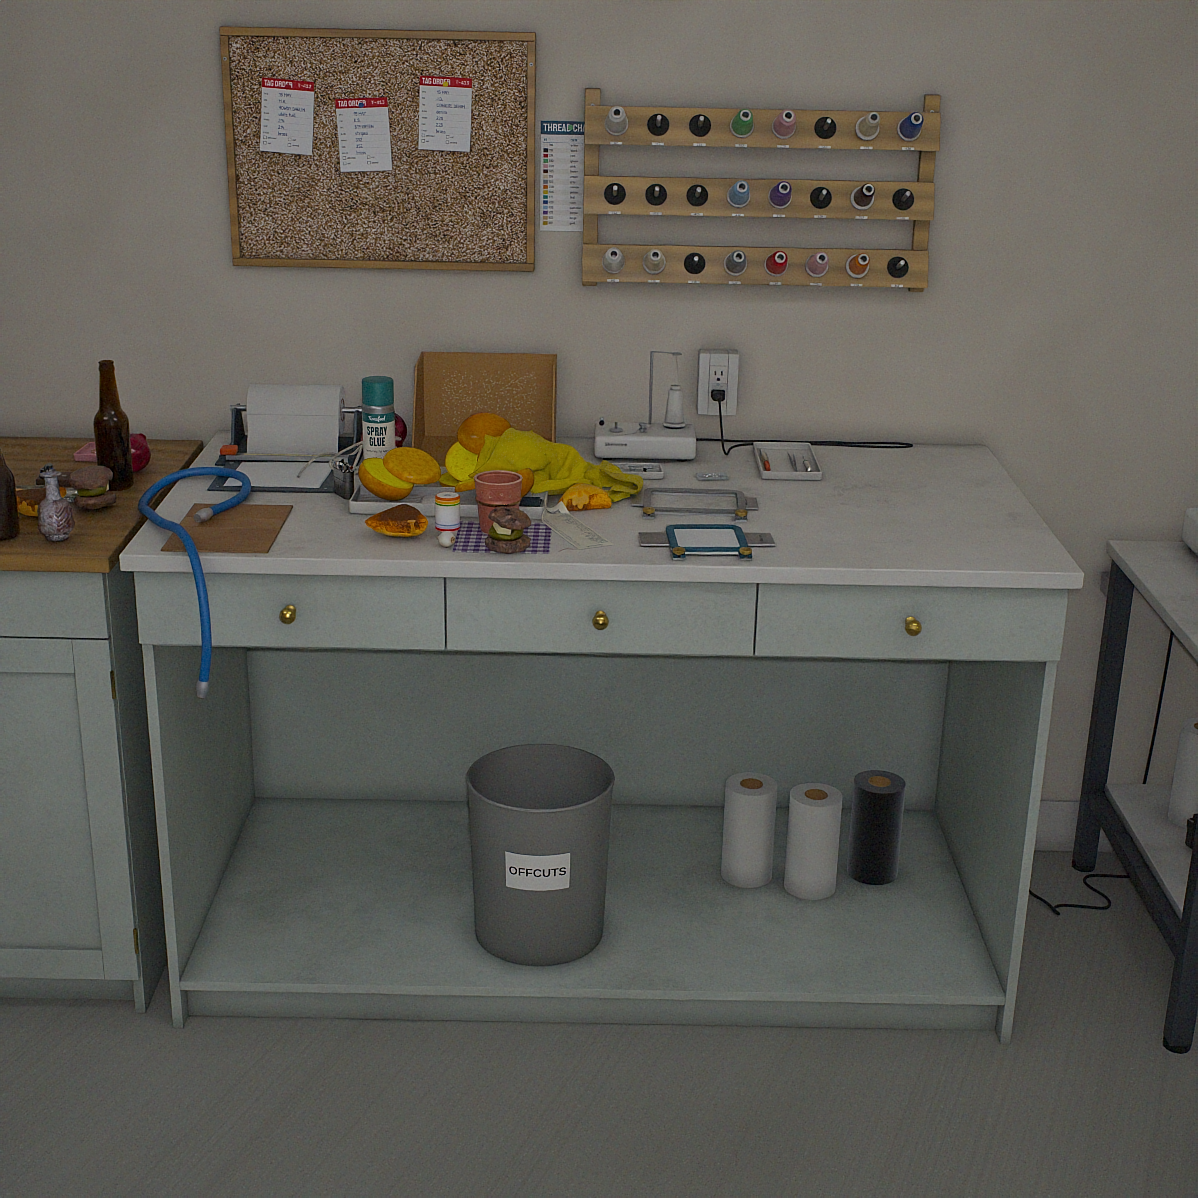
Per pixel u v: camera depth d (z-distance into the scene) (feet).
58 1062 9.611
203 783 10.328
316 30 10.116
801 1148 9.036
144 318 10.787
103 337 10.832
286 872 10.982
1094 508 11.195
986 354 10.837
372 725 11.738
